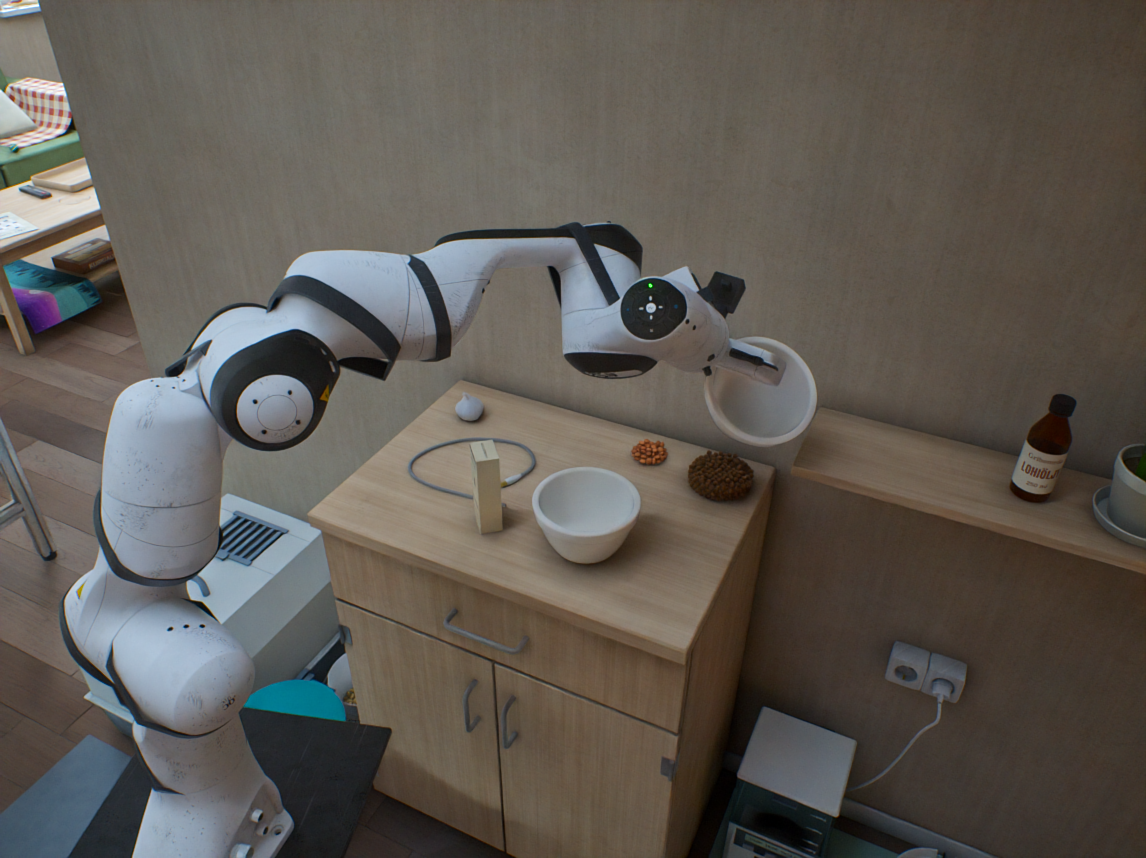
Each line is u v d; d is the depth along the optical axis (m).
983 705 1.588
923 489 1.242
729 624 1.481
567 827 1.580
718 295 1.129
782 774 1.611
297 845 1.107
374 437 1.940
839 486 1.266
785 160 1.239
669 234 1.377
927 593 1.515
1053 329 1.199
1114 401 1.213
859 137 1.181
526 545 1.337
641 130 1.309
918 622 1.556
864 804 1.865
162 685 0.859
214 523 0.892
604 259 1.012
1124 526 1.162
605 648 1.271
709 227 1.342
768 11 1.149
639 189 1.359
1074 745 1.546
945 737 1.668
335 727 1.253
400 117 1.481
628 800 1.450
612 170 1.363
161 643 0.879
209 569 1.932
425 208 1.556
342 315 0.834
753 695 1.839
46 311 3.491
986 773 1.670
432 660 1.488
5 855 1.788
